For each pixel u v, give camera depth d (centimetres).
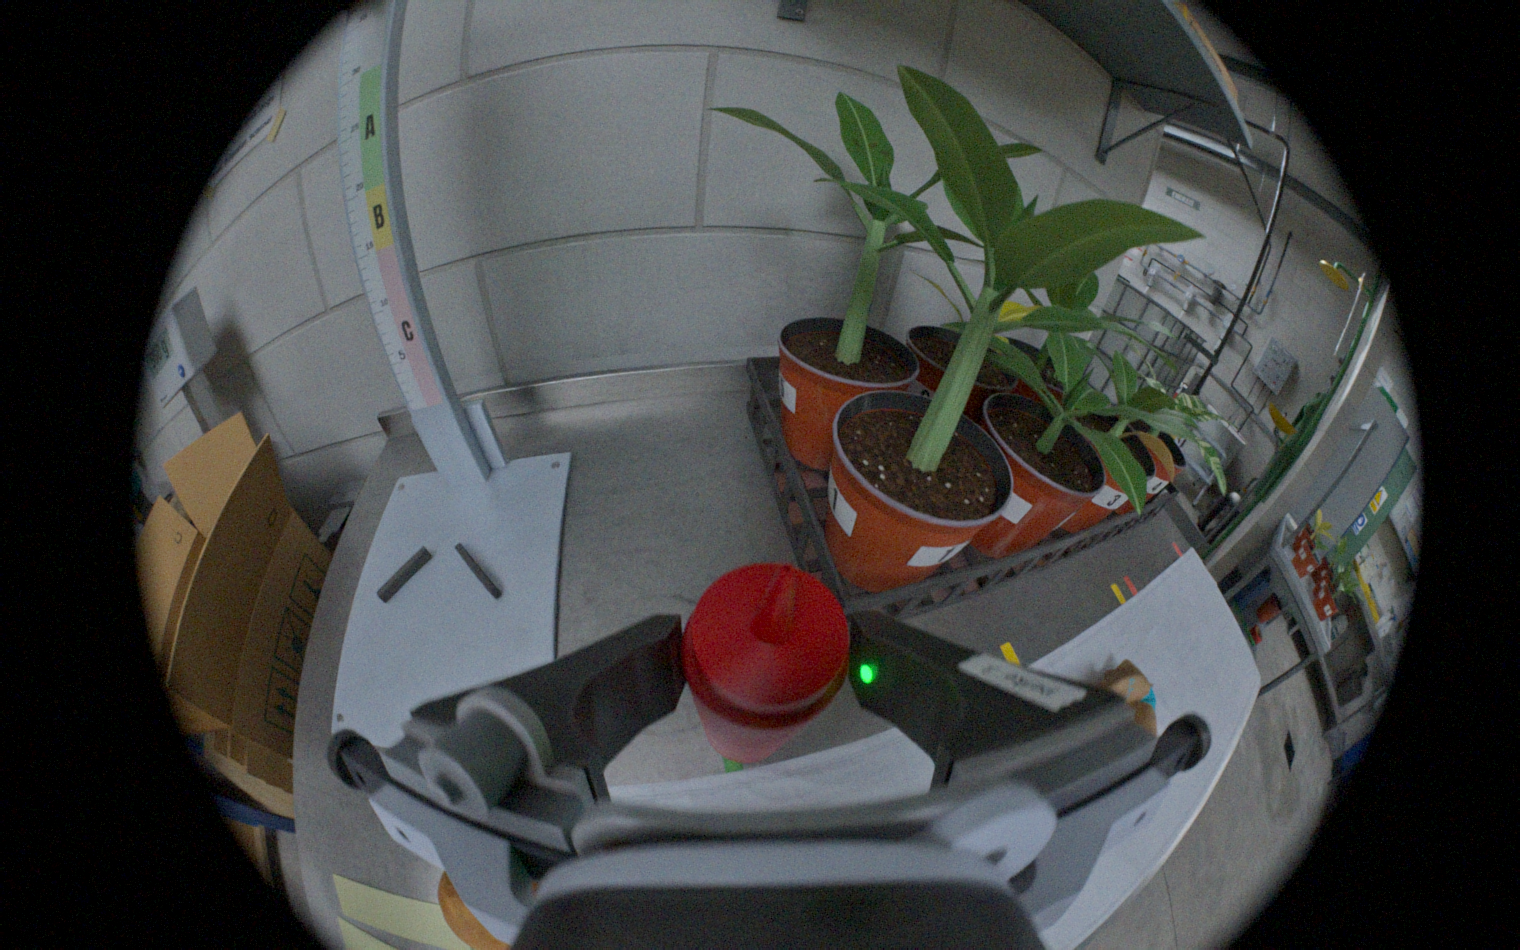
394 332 19.6
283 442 28.8
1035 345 60.0
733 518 35.7
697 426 44.0
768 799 19.9
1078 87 23.0
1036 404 34.6
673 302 41.8
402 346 20.7
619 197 31.0
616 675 8.4
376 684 17.5
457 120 17.4
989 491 26.2
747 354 49.8
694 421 44.6
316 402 29.3
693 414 45.5
